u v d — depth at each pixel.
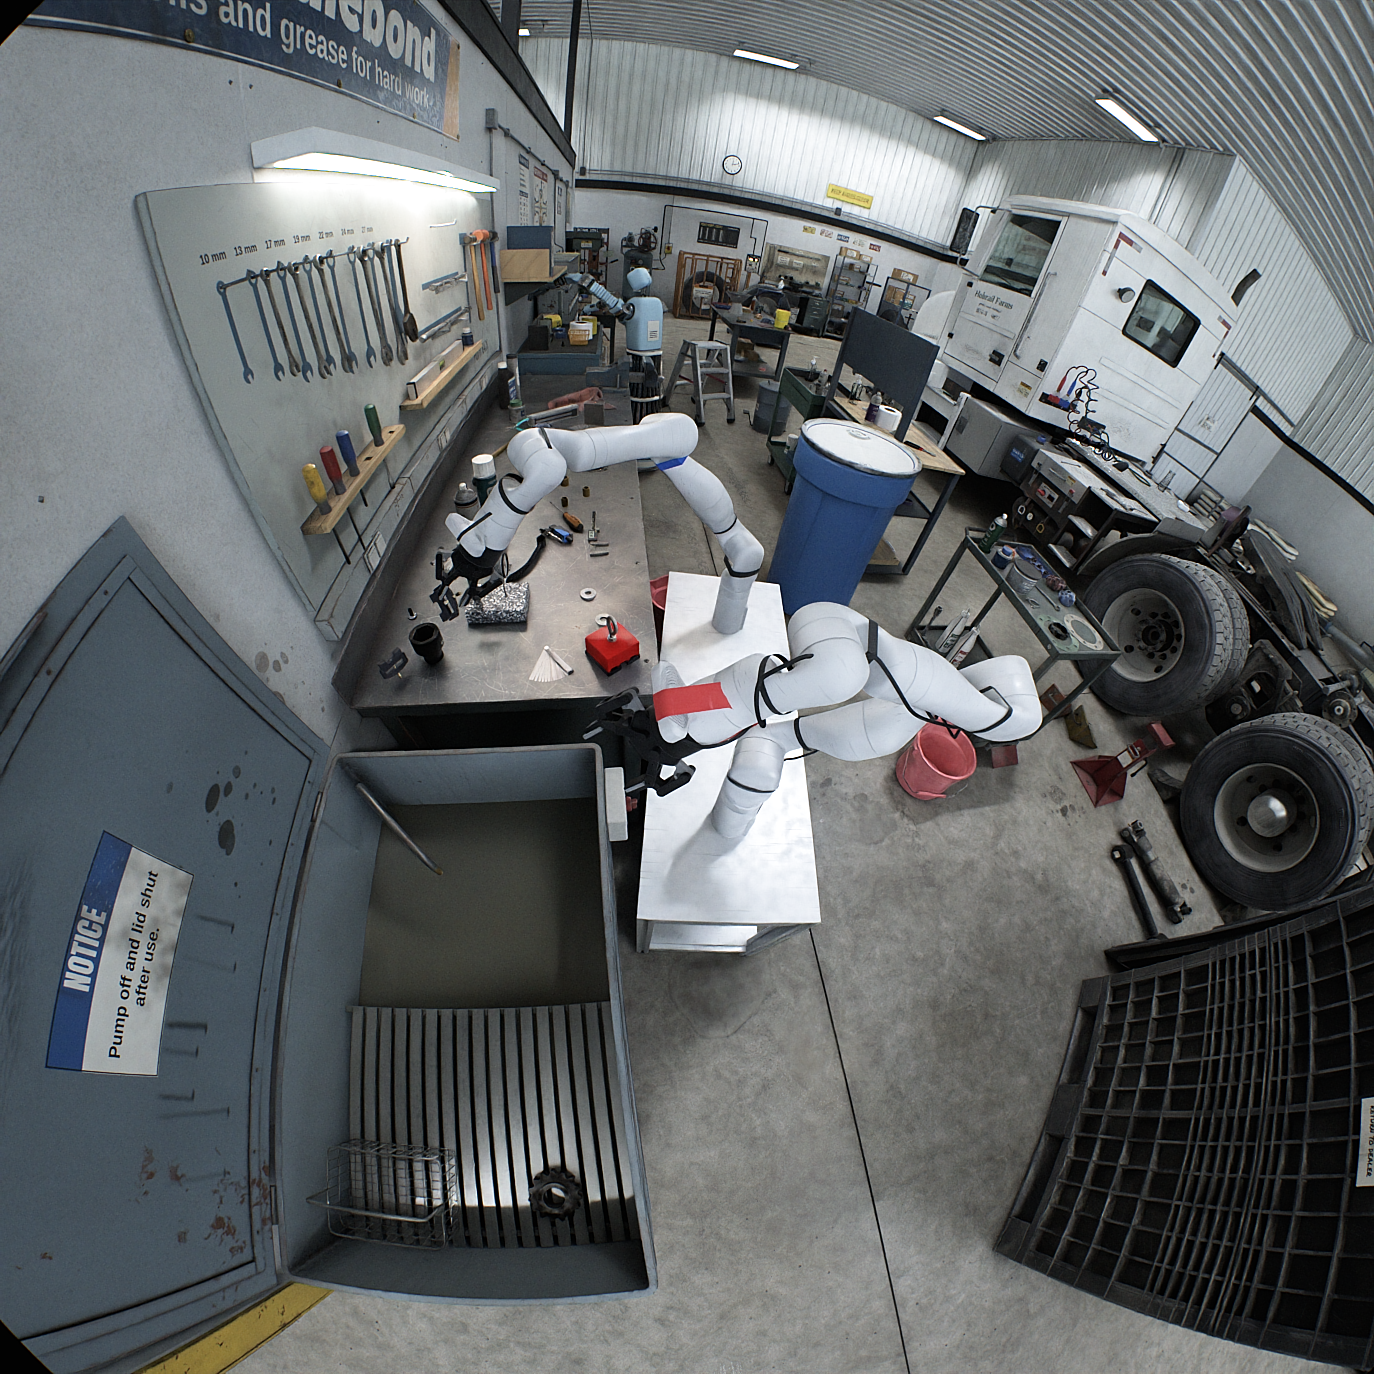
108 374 0.255
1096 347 2.570
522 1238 0.449
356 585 0.908
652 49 4.459
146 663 0.363
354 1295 0.548
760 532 3.139
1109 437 3.246
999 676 0.542
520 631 1.077
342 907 0.699
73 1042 0.164
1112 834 1.962
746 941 1.376
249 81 0.226
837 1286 0.787
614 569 1.269
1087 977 1.487
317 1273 0.259
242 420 0.500
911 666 0.451
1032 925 1.631
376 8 0.343
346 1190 0.432
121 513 0.324
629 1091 0.544
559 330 2.676
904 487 1.918
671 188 6.737
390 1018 0.634
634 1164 0.458
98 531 0.293
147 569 0.362
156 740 0.371
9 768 0.177
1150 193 3.438
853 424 2.165
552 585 1.194
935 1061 1.281
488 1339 0.567
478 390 1.765
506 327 2.265
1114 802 2.096
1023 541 3.895
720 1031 1.305
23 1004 0.130
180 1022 0.303
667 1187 0.976
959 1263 0.813
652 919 0.874
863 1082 1.230
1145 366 2.665
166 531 0.404
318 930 0.611
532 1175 0.522
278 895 0.542
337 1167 0.425
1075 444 3.126
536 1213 0.482
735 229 7.573
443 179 0.876
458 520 0.675
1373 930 0.474
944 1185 1.000
